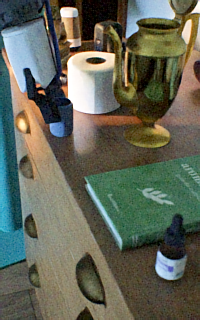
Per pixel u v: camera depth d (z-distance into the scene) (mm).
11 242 1868
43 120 872
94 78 852
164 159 766
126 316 511
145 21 742
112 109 906
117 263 560
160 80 719
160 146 800
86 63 878
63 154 770
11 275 1733
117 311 594
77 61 884
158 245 589
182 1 741
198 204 631
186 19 743
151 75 715
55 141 806
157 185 666
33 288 1683
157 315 496
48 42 767
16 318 1569
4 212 1862
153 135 809
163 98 742
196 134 843
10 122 1657
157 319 491
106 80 862
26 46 707
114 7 3088
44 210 1047
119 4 1714
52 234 994
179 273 529
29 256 1521
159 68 708
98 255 586
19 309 1601
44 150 920
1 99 1584
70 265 853
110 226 613
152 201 634
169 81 725
